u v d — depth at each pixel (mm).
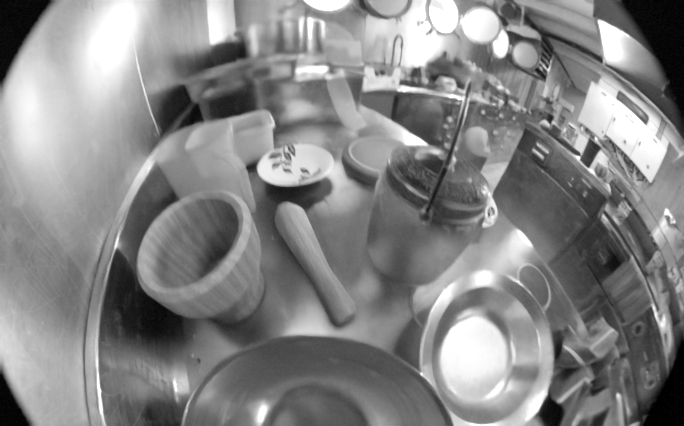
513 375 150
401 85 1549
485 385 156
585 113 1085
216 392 114
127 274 141
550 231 809
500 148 2066
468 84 113
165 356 152
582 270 518
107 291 103
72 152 77
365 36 1212
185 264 205
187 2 310
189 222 204
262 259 275
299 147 431
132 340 113
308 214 333
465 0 959
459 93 1409
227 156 381
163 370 136
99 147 122
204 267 231
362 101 1115
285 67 412
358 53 1248
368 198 363
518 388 129
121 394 65
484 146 1229
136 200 183
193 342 189
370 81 954
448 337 204
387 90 1078
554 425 77
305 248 245
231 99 440
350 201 356
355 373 163
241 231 160
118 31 85
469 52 1494
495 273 206
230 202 188
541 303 216
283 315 225
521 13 759
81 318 69
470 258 281
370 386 159
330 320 224
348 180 396
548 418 91
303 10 923
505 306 201
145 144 237
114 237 134
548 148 692
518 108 1679
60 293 53
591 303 444
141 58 177
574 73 1376
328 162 392
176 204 183
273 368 156
